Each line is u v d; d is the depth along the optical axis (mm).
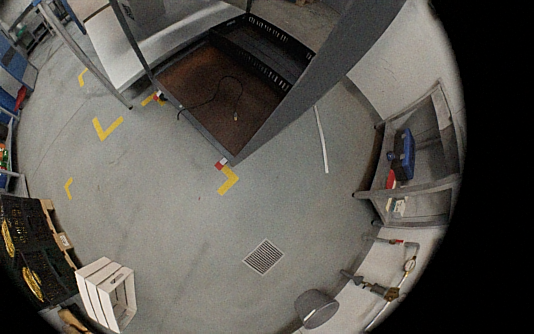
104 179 776
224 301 522
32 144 836
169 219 715
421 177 314
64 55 1285
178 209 736
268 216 718
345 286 376
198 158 830
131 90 991
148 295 515
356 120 913
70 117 930
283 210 726
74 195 721
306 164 810
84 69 1117
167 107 937
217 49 836
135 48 536
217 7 1012
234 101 711
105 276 411
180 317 452
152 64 800
